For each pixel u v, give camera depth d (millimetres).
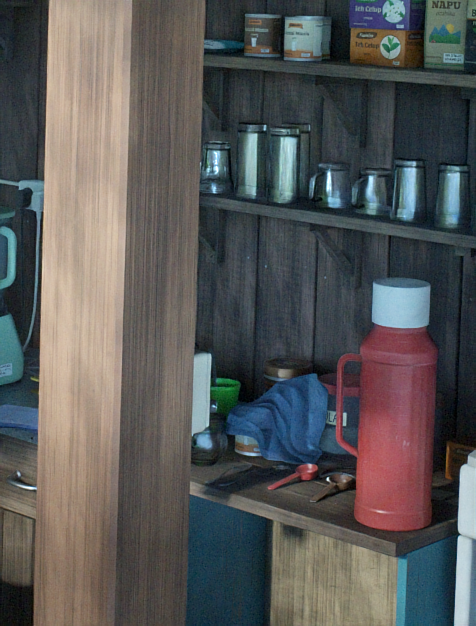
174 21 1318
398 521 2806
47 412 1351
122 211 1292
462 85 2997
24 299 4082
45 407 1352
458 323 3257
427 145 3292
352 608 3431
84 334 1320
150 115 1305
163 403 1337
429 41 3138
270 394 3272
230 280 3641
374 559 3391
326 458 3219
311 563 3498
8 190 4110
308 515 2879
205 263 3688
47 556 1355
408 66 3168
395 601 3359
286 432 3253
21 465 3370
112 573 1310
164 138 1318
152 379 1326
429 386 2816
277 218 3549
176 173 1331
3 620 3419
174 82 1323
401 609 2786
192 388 1361
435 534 2834
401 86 3330
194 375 1380
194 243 1352
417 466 2809
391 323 2807
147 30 1297
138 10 1288
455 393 3266
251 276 3601
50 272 1344
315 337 3491
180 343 1347
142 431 1322
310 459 3199
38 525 1361
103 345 1307
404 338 2803
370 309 3395
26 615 3372
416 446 2805
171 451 1348
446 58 3117
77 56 1318
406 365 2790
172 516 1354
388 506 2808
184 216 1341
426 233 3056
